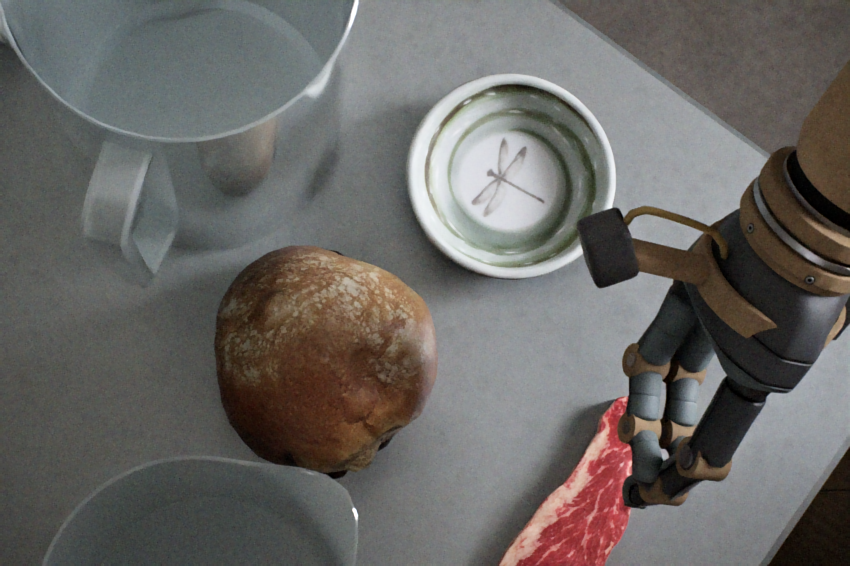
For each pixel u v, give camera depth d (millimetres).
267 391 839
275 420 841
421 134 894
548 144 912
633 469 817
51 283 893
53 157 904
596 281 750
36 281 893
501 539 886
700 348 826
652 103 928
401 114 919
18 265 894
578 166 909
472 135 910
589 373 903
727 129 929
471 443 893
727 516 895
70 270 895
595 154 903
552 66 928
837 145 724
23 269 893
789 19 1851
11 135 904
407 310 854
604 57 931
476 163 908
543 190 908
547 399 899
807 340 755
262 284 852
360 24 926
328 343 833
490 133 911
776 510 897
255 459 885
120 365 889
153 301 895
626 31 1838
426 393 867
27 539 872
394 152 915
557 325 906
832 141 727
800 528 1378
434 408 895
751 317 755
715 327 769
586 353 904
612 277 749
